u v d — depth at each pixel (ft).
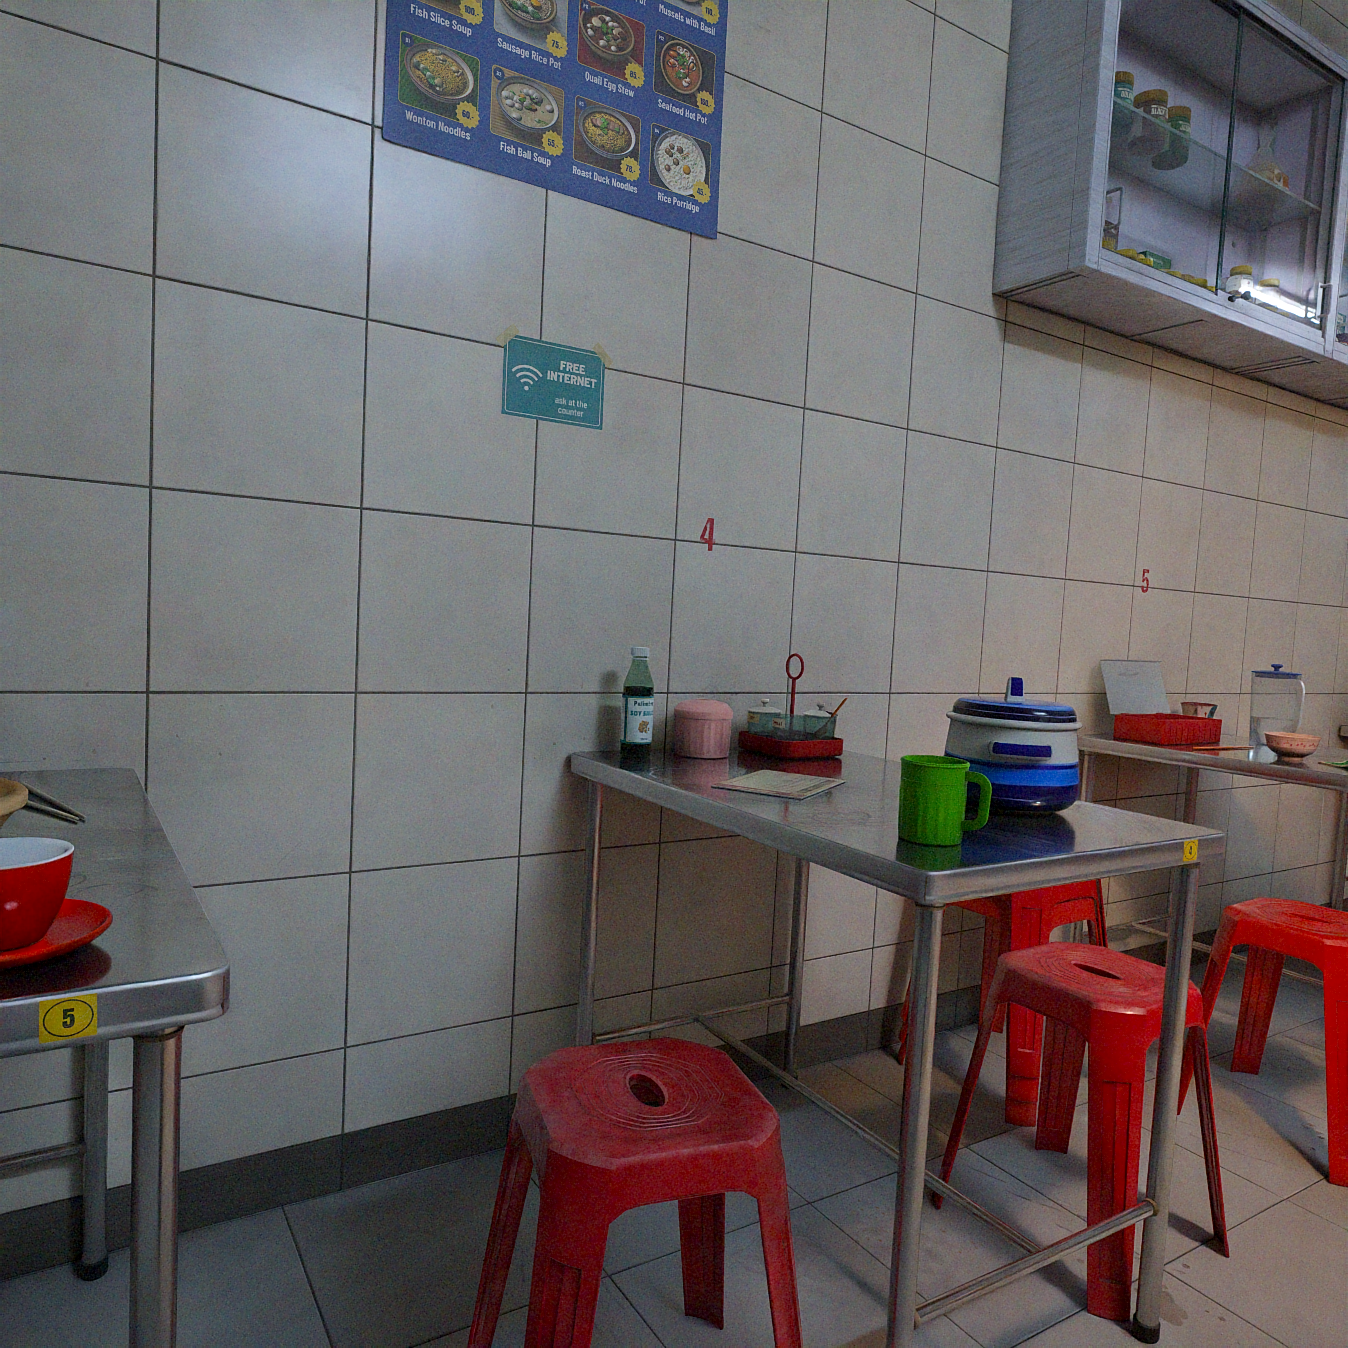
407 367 5.272
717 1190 3.413
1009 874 3.672
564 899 6.056
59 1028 2.057
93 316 4.493
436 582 5.456
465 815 5.663
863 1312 4.707
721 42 6.128
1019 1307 4.799
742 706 6.665
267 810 5.080
